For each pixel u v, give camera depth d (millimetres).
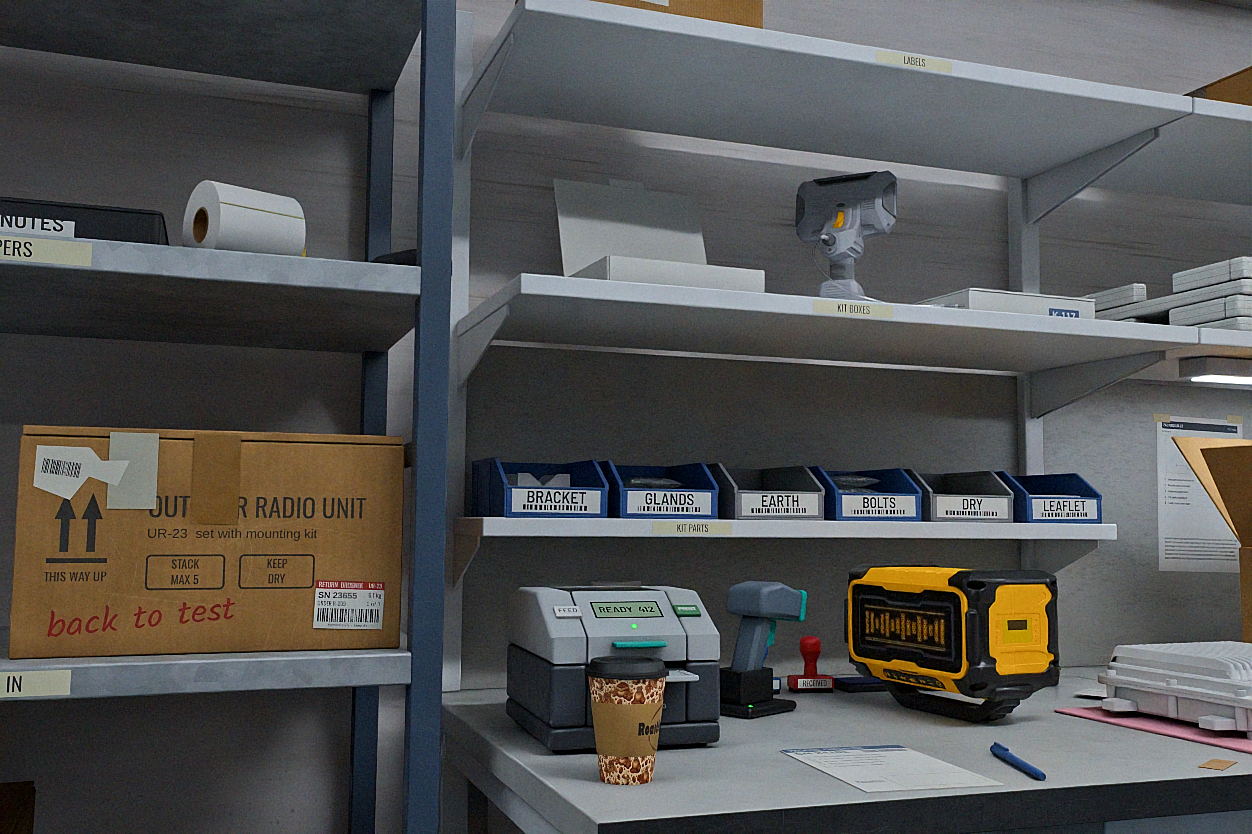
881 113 1856
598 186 1867
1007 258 2257
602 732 1163
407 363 1853
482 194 1916
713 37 1578
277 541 1313
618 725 1154
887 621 1622
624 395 1924
